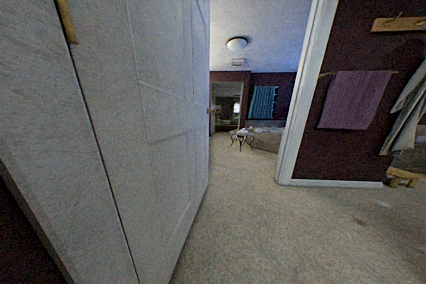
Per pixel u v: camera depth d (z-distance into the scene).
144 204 0.314
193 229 0.743
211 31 1.715
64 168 0.142
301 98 0.974
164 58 0.353
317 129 1.053
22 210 0.119
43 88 0.124
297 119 1.027
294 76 3.243
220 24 1.585
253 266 0.561
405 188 1.198
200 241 0.672
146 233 0.331
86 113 0.168
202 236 0.700
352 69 0.901
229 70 3.135
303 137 1.082
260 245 0.653
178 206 0.536
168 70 0.378
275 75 3.260
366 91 0.882
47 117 0.127
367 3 0.783
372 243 0.668
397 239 0.692
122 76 0.227
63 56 0.140
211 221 0.801
